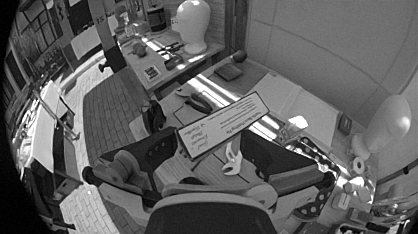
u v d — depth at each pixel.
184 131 0.119
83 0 1.688
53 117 0.512
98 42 2.154
